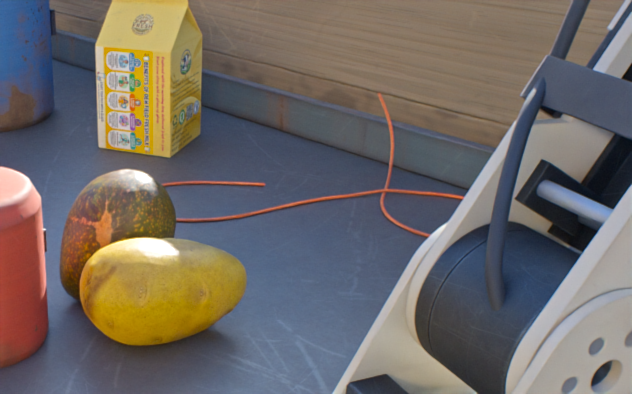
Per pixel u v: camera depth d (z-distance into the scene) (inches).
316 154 35.20
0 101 38.06
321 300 24.86
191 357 22.48
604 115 11.28
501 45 32.01
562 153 12.45
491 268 11.41
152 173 33.88
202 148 36.19
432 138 32.05
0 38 36.96
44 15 38.37
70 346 23.10
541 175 12.28
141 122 35.19
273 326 23.70
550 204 12.56
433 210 30.08
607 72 12.11
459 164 31.49
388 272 26.22
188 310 22.02
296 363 22.10
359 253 27.38
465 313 11.82
